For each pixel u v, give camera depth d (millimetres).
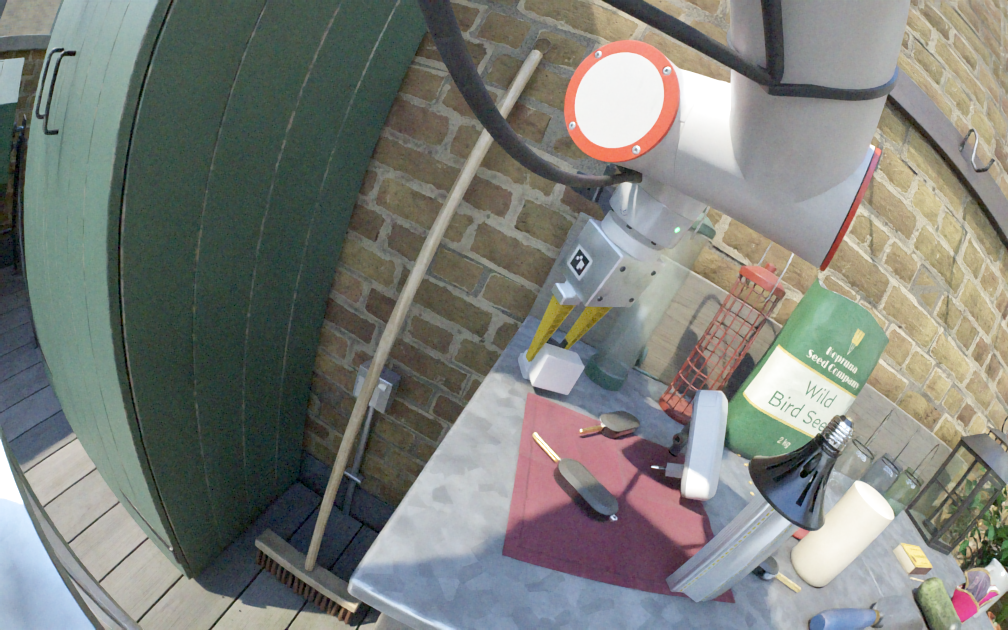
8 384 380
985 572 235
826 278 600
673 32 97
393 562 196
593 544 278
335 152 563
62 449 471
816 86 102
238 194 407
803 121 120
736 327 623
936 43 389
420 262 603
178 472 447
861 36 76
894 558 398
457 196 593
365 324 795
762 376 517
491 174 662
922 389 608
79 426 463
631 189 328
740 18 108
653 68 187
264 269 531
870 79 90
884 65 84
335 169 588
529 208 668
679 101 185
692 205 312
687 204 311
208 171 340
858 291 593
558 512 297
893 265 561
